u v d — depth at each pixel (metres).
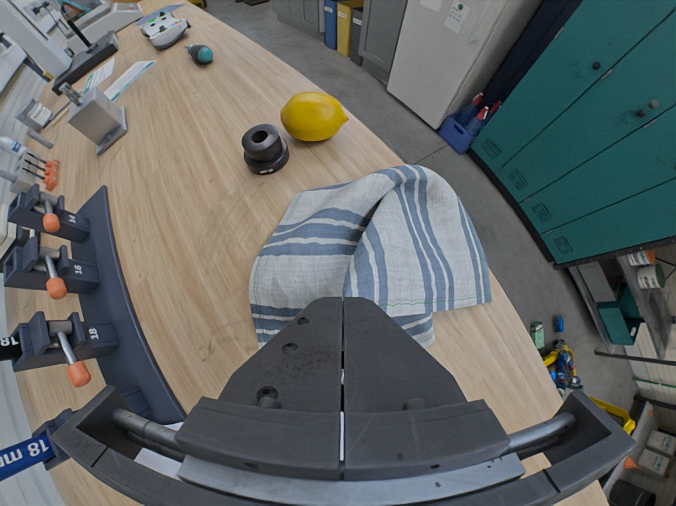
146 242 0.181
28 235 0.150
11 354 0.053
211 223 0.188
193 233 0.185
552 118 0.651
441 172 1.267
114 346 0.141
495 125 0.955
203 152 0.208
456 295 0.162
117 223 0.184
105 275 0.161
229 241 0.185
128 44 0.315
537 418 0.150
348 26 1.250
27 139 0.229
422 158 1.285
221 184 0.198
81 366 0.083
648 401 0.742
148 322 0.162
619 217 0.572
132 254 0.177
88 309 0.150
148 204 0.191
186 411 0.144
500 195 1.259
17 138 0.247
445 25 0.697
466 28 0.636
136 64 0.275
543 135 0.743
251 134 0.174
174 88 0.243
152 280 0.172
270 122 0.220
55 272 0.097
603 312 0.905
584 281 0.993
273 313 0.154
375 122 1.344
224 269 0.179
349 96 1.407
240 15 1.918
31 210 0.097
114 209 0.188
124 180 0.198
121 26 0.375
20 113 0.176
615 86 0.350
